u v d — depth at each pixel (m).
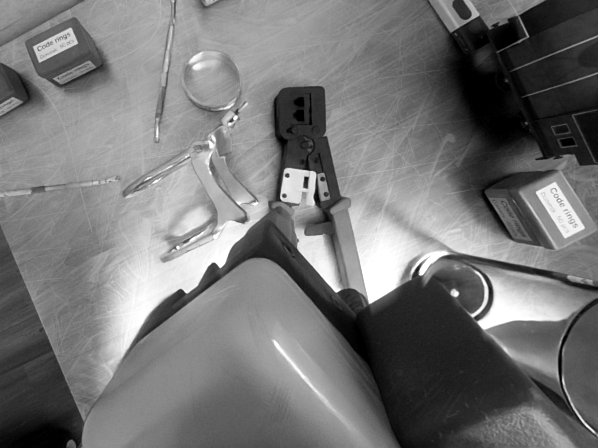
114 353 0.338
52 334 0.345
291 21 0.341
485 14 0.324
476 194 0.316
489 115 0.319
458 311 0.058
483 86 0.321
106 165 0.350
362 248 0.322
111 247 0.345
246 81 0.342
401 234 0.320
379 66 0.331
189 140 0.344
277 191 0.333
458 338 0.053
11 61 0.367
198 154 0.255
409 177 0.322
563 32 0.245
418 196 0.321
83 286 0.345
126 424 0.052
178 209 0.341
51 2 0.378
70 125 0.356
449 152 0.320
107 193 0.348
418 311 0.064
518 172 0.310
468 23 0.313
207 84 0.345
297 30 0.340
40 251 0.351
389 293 0.075
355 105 0.331
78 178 0.352
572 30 0.241
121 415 0.053
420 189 0.321
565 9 0.239
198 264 0.336
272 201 0.323
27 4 0.364
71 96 0.358
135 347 0.076
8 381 1.224
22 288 1.240
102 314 0.342
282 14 0.343
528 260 0.309
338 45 0.336
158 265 0.339
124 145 0.350
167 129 0.347
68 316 0.345
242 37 0.345
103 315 0.342
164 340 0.062
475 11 0.313
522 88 0.285
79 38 0.319
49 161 0.356
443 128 0.322
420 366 0.054
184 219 0.340
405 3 0.332
